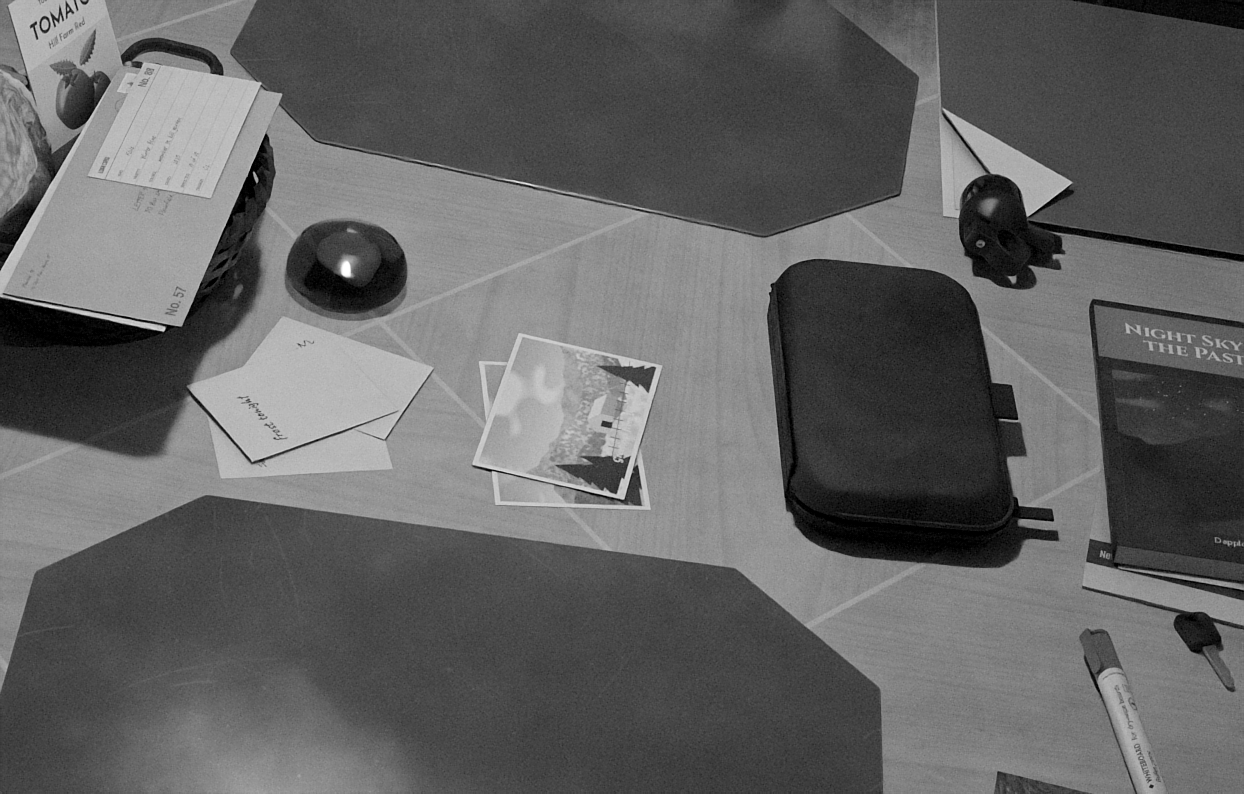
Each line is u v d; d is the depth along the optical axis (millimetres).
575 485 1797
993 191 2017
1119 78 2231
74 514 1723
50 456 1759
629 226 2014
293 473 1775
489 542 1747
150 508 1735
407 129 2065
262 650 1653
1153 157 2152
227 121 1896
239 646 1653
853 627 1734
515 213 2009
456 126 2075
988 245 2005
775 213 2043
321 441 1800
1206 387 1929
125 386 1818
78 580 1677
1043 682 1718
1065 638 1750
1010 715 1693
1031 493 1850
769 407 1883
